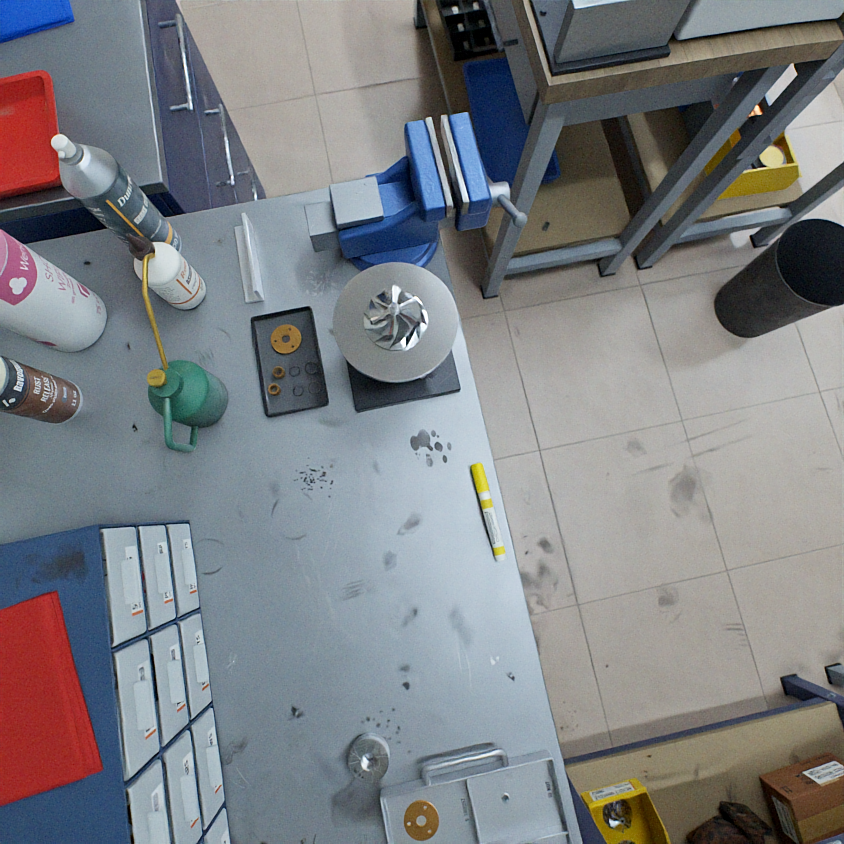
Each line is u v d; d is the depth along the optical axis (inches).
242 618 25.25
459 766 24.08
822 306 52.45
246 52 72.78
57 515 26.12
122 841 16.59
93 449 26.75
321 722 24.41
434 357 22.58
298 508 26.24
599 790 48.26
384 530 26.07
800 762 48.97
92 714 17.28
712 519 61.10
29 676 17.20
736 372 64.44
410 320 21.67
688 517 61.12
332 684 24.72
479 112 61.94
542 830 23.36
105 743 17.12
